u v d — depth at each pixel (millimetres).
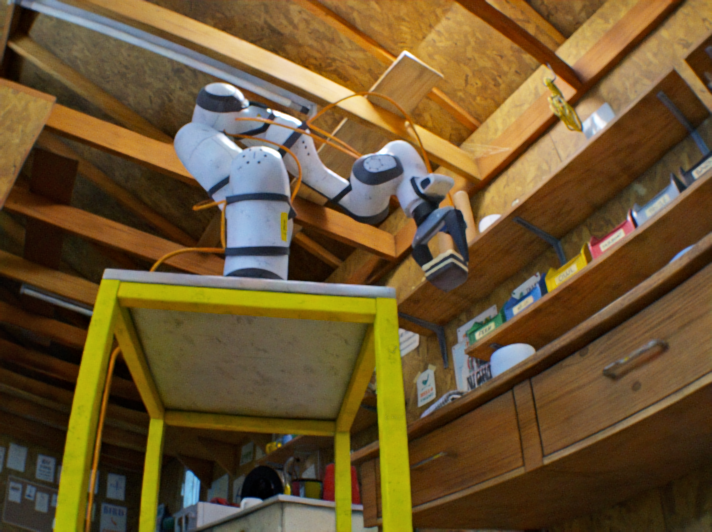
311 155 1291
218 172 1065
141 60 2752
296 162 1228
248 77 1838
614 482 978
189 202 3347
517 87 2292
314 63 2515
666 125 1369
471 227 1994
